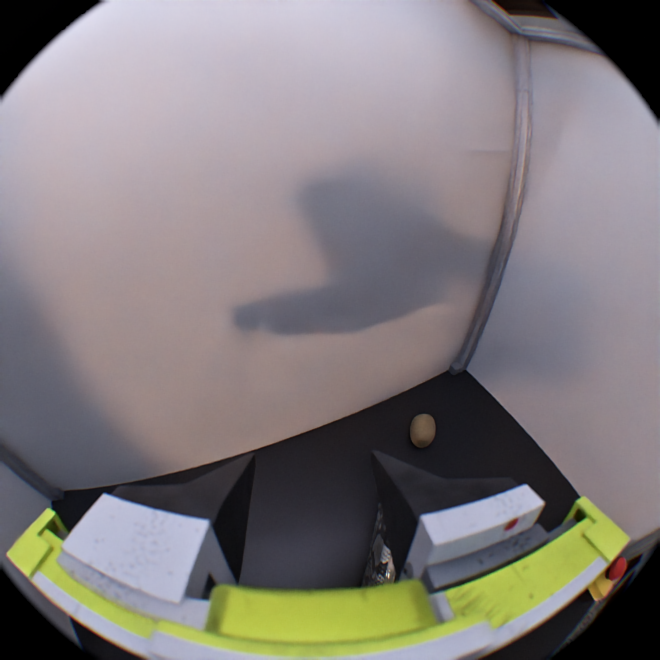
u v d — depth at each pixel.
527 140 0.229
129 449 0.274
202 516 0.058
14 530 0.096
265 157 0.173
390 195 0.235
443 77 0.167
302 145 0.177
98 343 0.190
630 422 0.175
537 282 0.316
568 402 0.291
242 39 0.102
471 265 0.352
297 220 0.215
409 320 0.358
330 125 0.174
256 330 0.262
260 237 0.210
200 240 0.189
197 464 0.348
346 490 0.333
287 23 0.102
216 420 0.311
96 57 0.057
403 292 0.321
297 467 0.362
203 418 0.299
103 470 0.273
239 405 0.312
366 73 0.151
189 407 0.280
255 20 0.092
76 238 0.136
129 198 0.144
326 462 0.368
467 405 0.439
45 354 0.162
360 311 0.308
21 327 0.135
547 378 0.329
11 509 0.116
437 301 0.362
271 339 0.277
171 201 0.162
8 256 0.101
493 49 0.144
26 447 0.184
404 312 0.343
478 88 0.183
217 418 0.309
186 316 0.220
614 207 0.158
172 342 0.227
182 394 0.266
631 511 0.127
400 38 0.130
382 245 0.267
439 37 0.132
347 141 0.188
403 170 0.224
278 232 0.215
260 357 0.284
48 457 0.212
